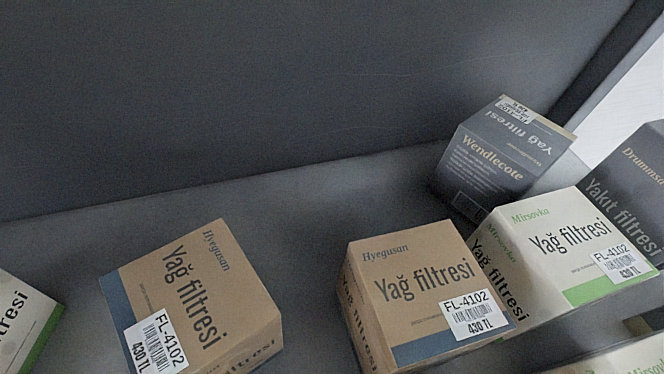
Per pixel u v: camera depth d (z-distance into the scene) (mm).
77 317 293
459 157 347
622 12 376
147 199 373
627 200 300
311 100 340
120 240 340
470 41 342
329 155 418
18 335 250
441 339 202
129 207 365
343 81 333
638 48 387
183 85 285
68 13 220
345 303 283
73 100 266
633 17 376
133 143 315
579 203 275
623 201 303
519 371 291
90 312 296
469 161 340
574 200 277
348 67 322
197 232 235
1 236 334
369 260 231
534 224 259
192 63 272
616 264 242
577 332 315
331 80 328
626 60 398
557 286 229
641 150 282
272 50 284
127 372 270
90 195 350
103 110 280
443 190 388
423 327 206
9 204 327
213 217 364
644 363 202
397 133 424
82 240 338
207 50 267
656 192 278
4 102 251
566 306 225
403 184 412
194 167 364
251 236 353
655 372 199
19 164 296
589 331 316
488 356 296
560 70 425
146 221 356
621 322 324
